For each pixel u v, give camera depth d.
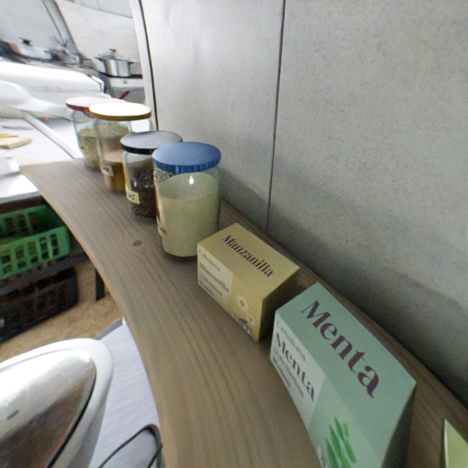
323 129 0.394
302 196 0.453
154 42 0.681
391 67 0.311
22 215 2.122
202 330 0.358
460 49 0.265
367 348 0.287
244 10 0.450
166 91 0.700
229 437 0.289
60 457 0.631
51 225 2.003
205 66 0.560
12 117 2.425
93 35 4.526
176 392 0.310
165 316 0.370
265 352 0.343
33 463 0.616
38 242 1.759
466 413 0.336
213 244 0.387
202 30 0.539
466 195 0.288
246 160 0.537
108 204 0.559
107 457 0.765
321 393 0.271
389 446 0.241
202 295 0.399
